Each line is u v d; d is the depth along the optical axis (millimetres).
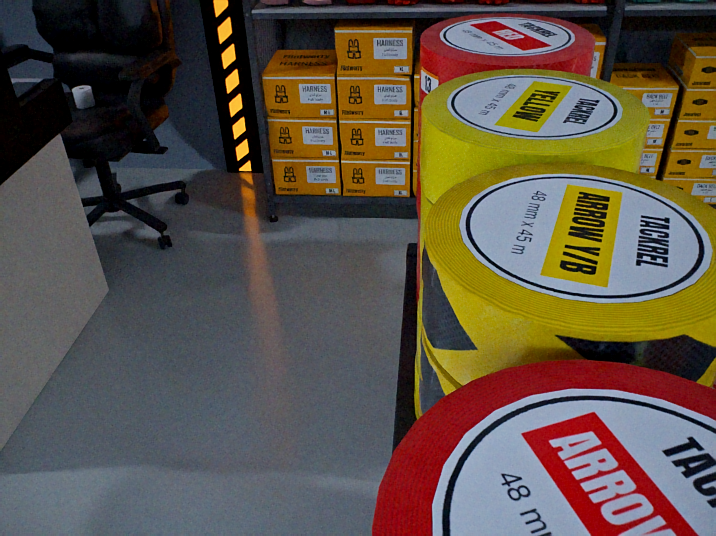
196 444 1764
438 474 169
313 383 1933
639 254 245
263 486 1648
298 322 2162
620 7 2087
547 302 224
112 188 2602
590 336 214
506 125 344
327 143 2477
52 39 2461
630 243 251
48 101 1842
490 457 172
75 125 2242
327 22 2641
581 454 172
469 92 383
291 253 2494
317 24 2678
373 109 2375
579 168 302
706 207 271
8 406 1790
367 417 1820
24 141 1739
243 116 2896
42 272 1927
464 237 258
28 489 1666
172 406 1879
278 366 1997
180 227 2676
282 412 1846
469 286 233
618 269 238
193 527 1562
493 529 155
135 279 2392
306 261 2447
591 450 173
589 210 271
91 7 2412
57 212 1995
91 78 2492
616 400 187
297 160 2528
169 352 2065
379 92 2337
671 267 237
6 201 1753
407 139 2428
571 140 327
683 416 181
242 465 1703
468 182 295
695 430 177
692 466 168
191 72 2832
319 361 2008
